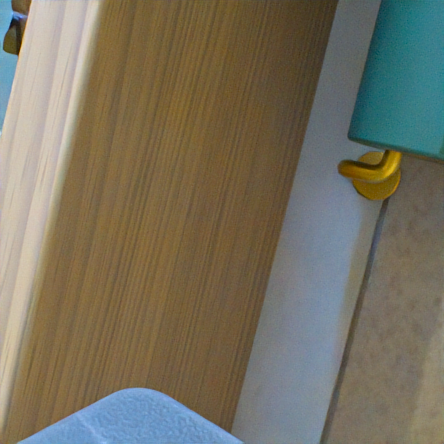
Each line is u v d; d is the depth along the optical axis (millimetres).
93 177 354
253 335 549
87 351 381
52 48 338
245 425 556
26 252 340
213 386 513
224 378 524
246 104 460
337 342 540
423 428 524
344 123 540
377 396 532
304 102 530
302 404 546
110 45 342
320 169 544
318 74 539
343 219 540
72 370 375
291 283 549
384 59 438
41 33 340
